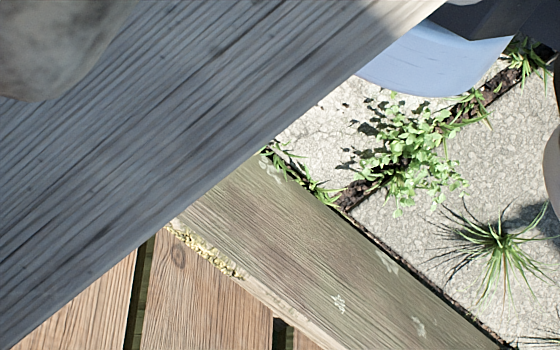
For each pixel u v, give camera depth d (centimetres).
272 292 112.3
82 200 24.6
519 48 117.0
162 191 24.4
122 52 23.0
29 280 25.6
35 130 23.8
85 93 23.4
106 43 18.2
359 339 117.5
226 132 23.7
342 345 115.2
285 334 111.8
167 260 105.4
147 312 100.3
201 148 23.9
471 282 130.5
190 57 23.0
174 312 102.5
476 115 121.0
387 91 119.7
